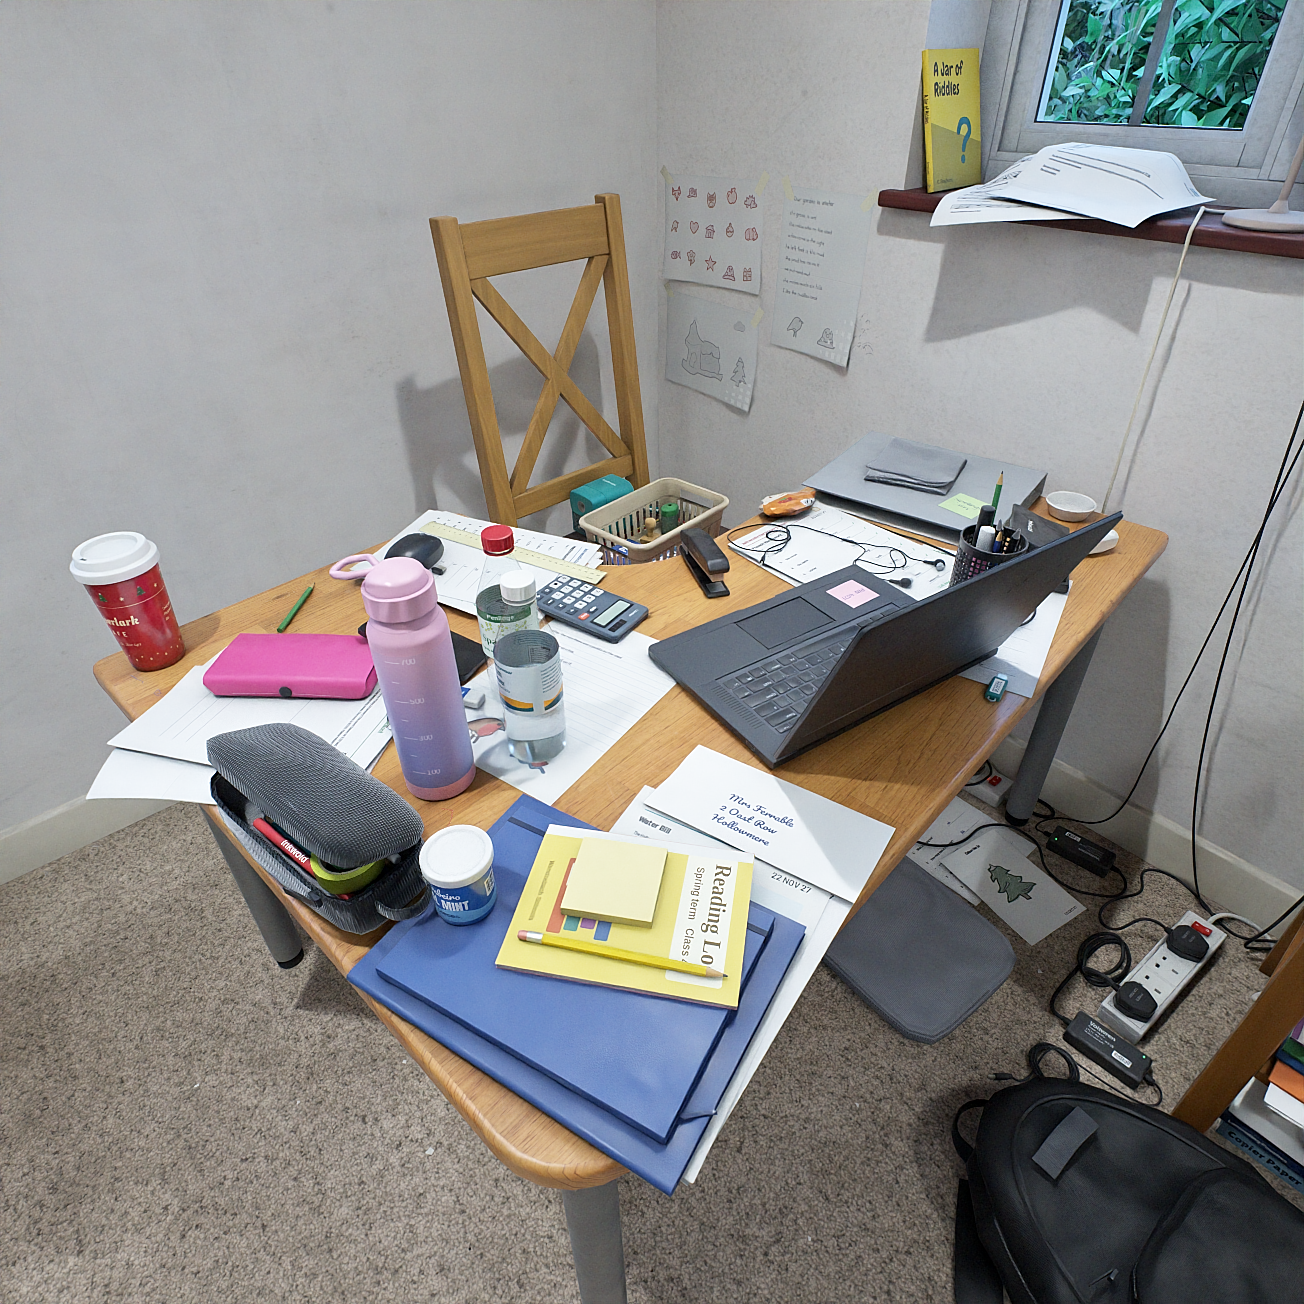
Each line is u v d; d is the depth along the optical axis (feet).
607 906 2.197
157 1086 4.035
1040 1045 4.114
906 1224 3.514
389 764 2.854
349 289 4.902
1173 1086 3.963
